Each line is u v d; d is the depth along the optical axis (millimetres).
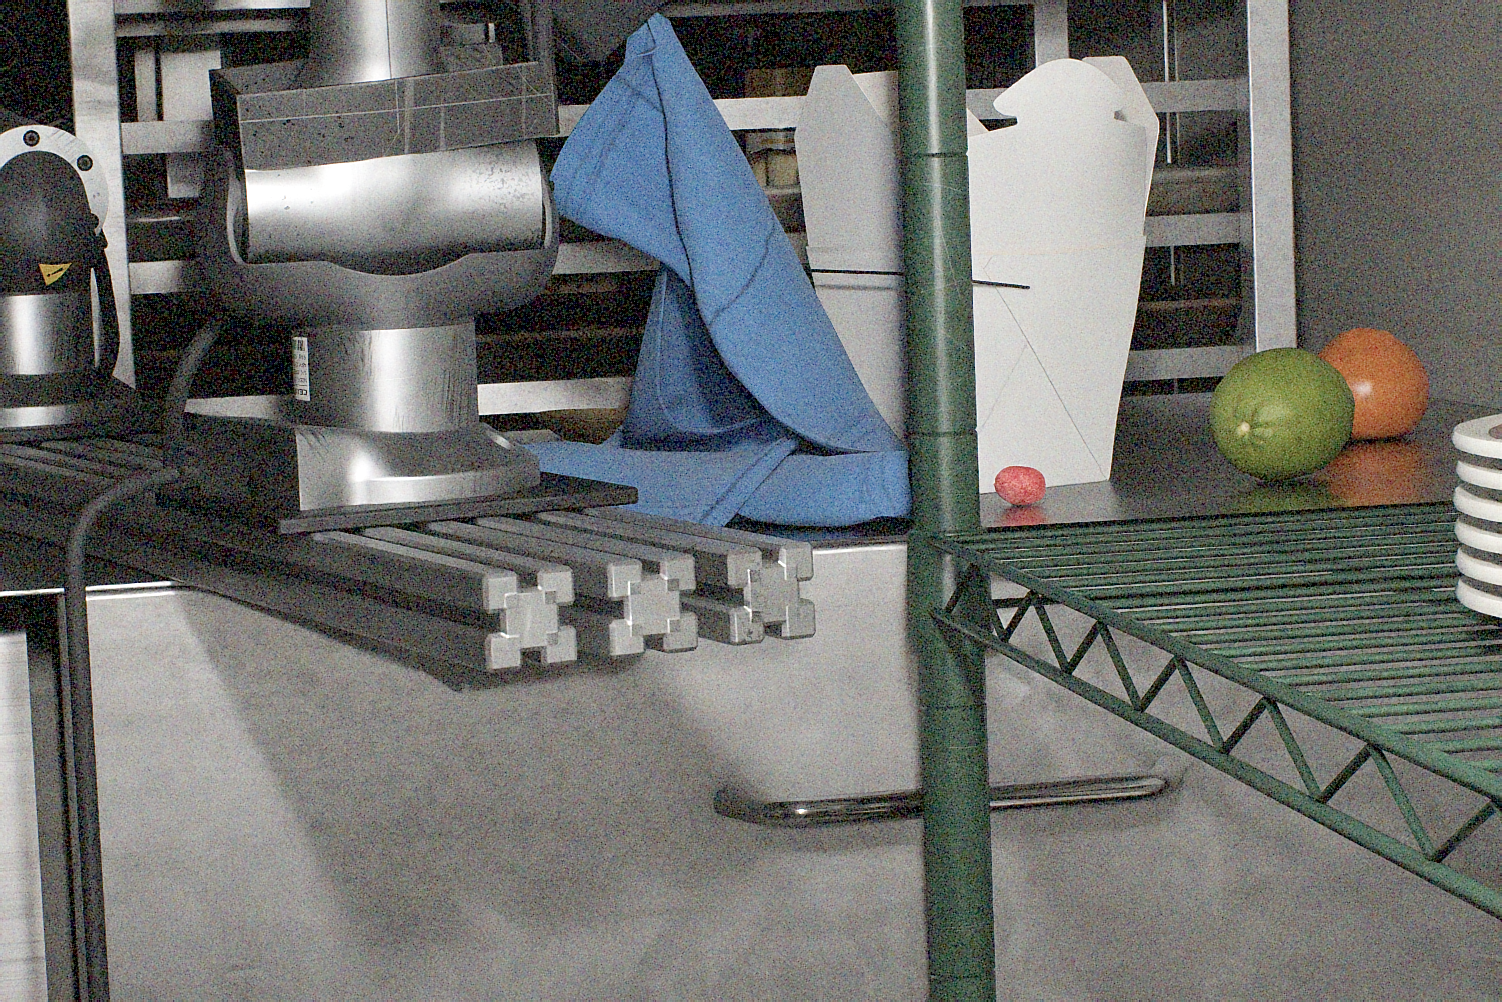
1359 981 1506
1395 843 905
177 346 2282
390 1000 1429
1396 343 1755
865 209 1583
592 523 1249
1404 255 2190
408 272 1311
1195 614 1137
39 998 1405
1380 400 1739
